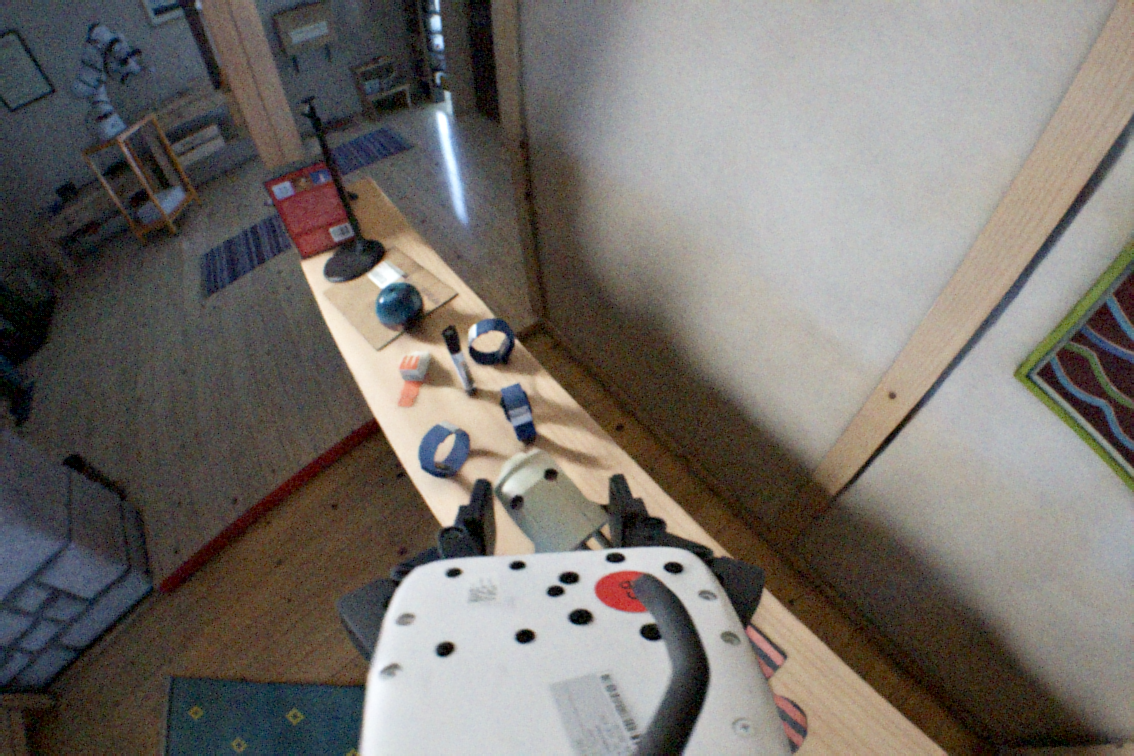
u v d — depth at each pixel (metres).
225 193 2.153
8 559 0.464
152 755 0.715
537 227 1.462
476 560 0.127
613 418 1.731
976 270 0.579
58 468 0.690
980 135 0.471
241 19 0.405
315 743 0.938
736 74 0.652
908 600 1.185
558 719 0.076
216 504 1.165
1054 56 0.344
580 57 0.845
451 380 0.594
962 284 0.608
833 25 0.497
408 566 0.134
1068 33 0.316
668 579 0.129
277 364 1.516
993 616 0.963
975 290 0.598
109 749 0.654
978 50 0.400
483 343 0.638
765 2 0.531
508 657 0.089
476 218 2.198
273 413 1.401
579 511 0.191
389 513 1.374
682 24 0.643
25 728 0.527
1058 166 0.414
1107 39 0.283
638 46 0.733
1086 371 0.528
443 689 0.078
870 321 0.790
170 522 1.073
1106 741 0.849
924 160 0.548
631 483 0.561
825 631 1.430
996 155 0.473
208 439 1.274
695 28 0.634
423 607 0.102
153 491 1.102
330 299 0.633
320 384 1.510
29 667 0.565
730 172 0.801
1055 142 0.399
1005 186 0.489
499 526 0.502
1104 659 0.753
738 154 0.762
